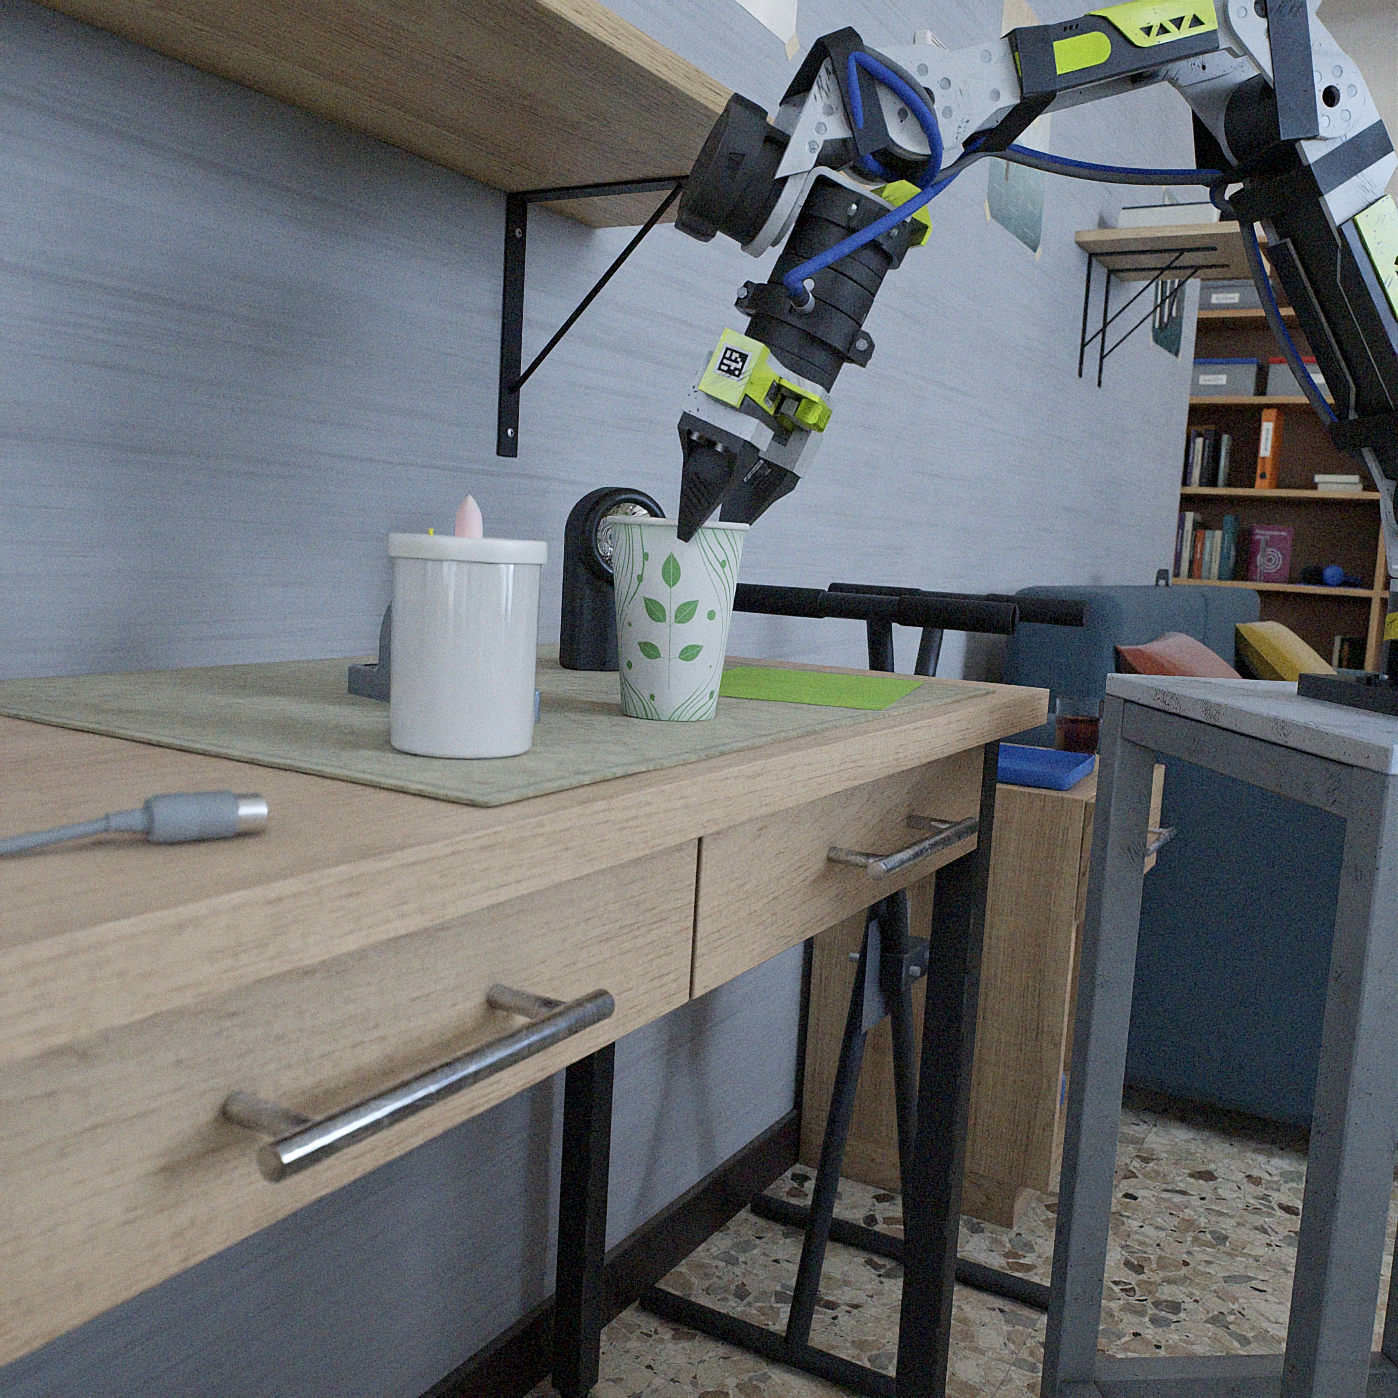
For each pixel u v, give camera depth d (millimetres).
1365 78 4731
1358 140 758
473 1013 514
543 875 490
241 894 367
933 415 2014
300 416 945
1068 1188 1040
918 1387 1111
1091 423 2813
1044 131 2328
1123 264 2734
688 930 655
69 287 783
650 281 1312
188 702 706
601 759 599
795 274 647
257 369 908
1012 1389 1362
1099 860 1009
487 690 574
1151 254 2631
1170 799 1957
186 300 853
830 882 803
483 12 724
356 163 965
